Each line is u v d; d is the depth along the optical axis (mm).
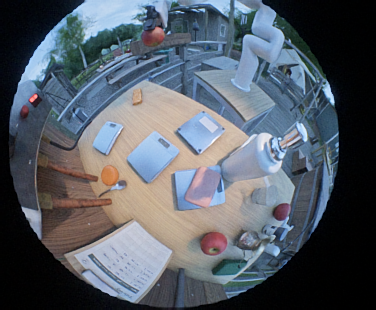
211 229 172
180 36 625
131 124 336
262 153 98
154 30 126
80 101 2336
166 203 218
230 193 211
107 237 98
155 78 2026
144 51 567
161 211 209
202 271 88
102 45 15282
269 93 1687
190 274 86
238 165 155
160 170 243
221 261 101
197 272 88
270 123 1243
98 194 230
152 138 281
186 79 1349
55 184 94
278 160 77
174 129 310
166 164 249
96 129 351
